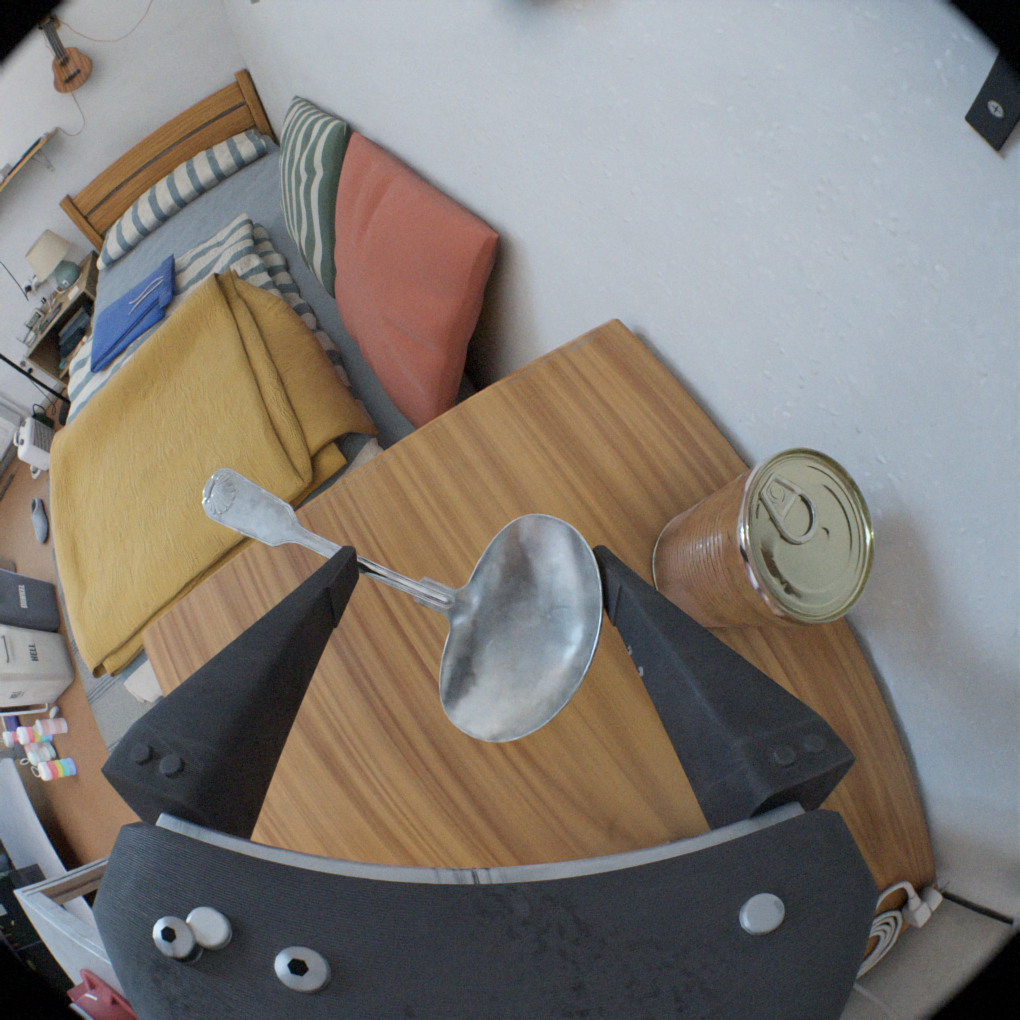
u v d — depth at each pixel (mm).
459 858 194
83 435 525
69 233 830
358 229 455
